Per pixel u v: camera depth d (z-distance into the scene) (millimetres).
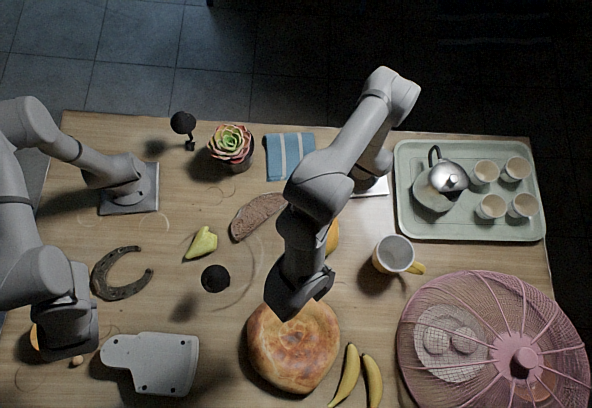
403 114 568
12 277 453
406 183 1044
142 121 1076
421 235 980
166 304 929
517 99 2030
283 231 520
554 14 2202
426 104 2005
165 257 963
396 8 2186
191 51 2050
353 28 2135
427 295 958
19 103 533
